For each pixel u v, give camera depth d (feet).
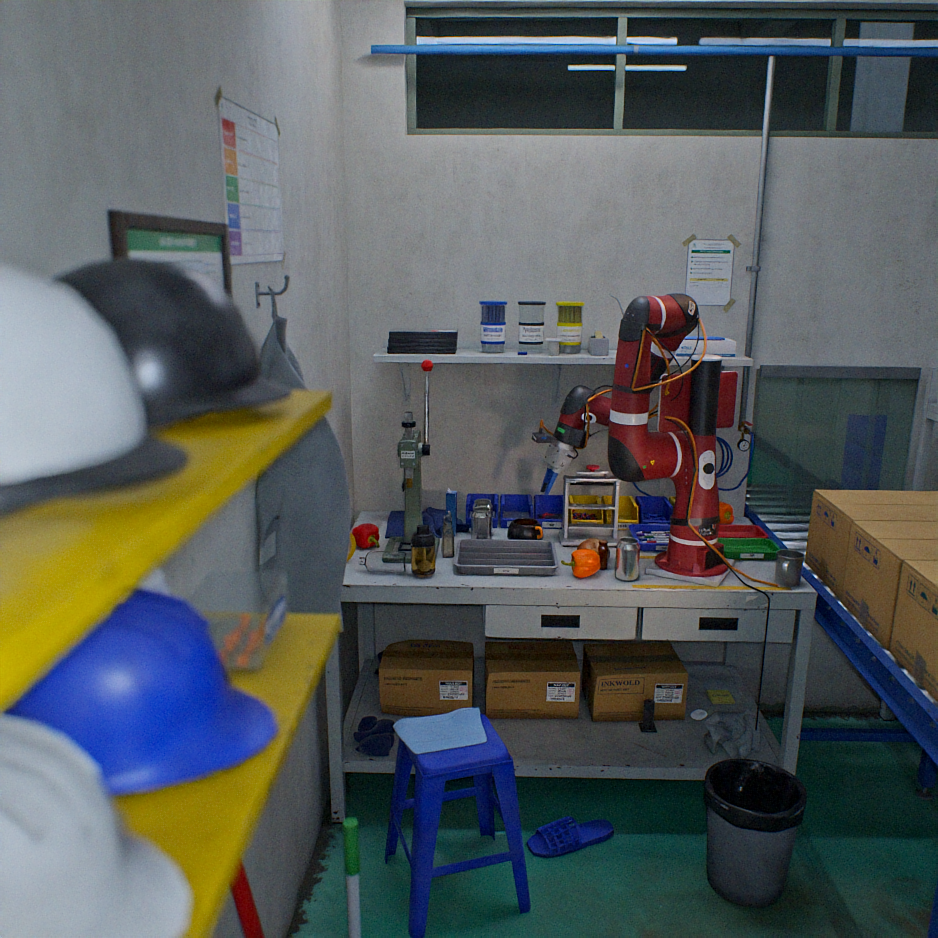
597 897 7.402
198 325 2.635
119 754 2.398
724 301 9.302
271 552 6.064
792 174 8.957
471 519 8.733
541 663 8.999
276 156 6.306
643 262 9.231
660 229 9.139
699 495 7.768
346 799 8.737
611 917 7.174
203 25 4.726
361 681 9.707
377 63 8.815
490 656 9.132
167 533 1.736
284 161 6.560
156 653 2.477
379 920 7.127
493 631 7.793
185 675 2.518
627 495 9.887
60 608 1.309
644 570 8.088
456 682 8.851
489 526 8.705
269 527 6.046
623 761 8.184
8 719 2.017
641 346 7.346
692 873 7.698
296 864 7.276
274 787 6.518
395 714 8.976
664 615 7.702
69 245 3.297
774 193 9.010
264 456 2.454
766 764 7.654
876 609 6.967
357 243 9.276
